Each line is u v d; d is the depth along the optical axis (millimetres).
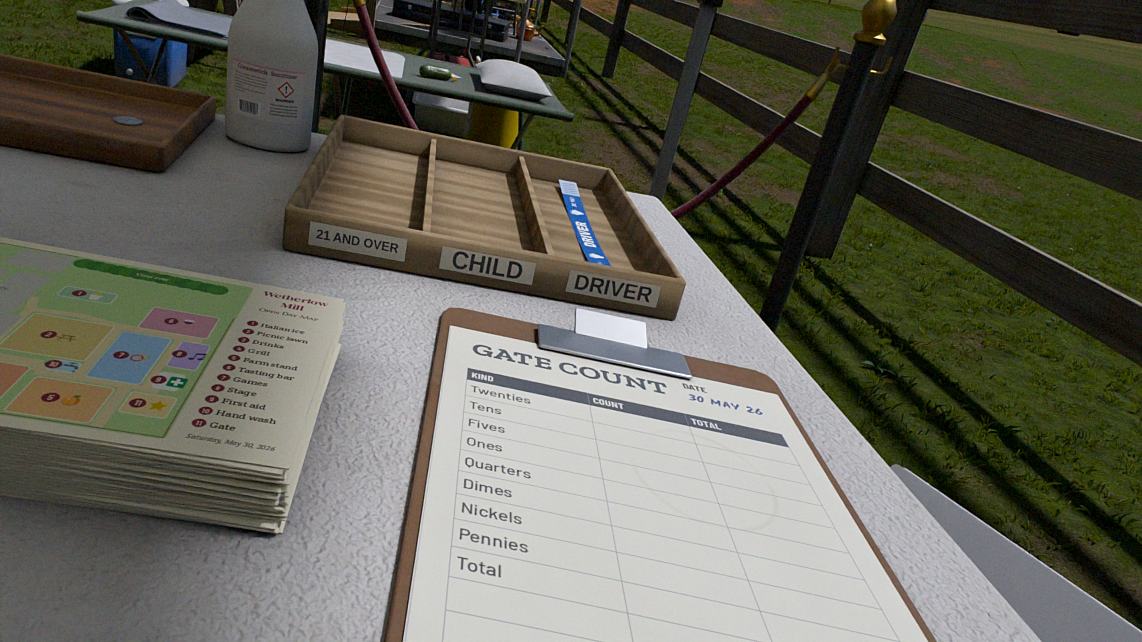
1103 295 2271
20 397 300
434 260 548
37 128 605
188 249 514
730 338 566
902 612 332
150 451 289
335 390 401
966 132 2873
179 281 408
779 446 432
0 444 287
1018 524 1901
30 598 259
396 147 804
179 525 299
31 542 279
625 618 295
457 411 397
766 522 368
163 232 530
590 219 734
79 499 296
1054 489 2089
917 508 416
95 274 397
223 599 273
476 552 310
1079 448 2340
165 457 289
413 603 281
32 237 485
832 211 3481
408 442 374
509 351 466
